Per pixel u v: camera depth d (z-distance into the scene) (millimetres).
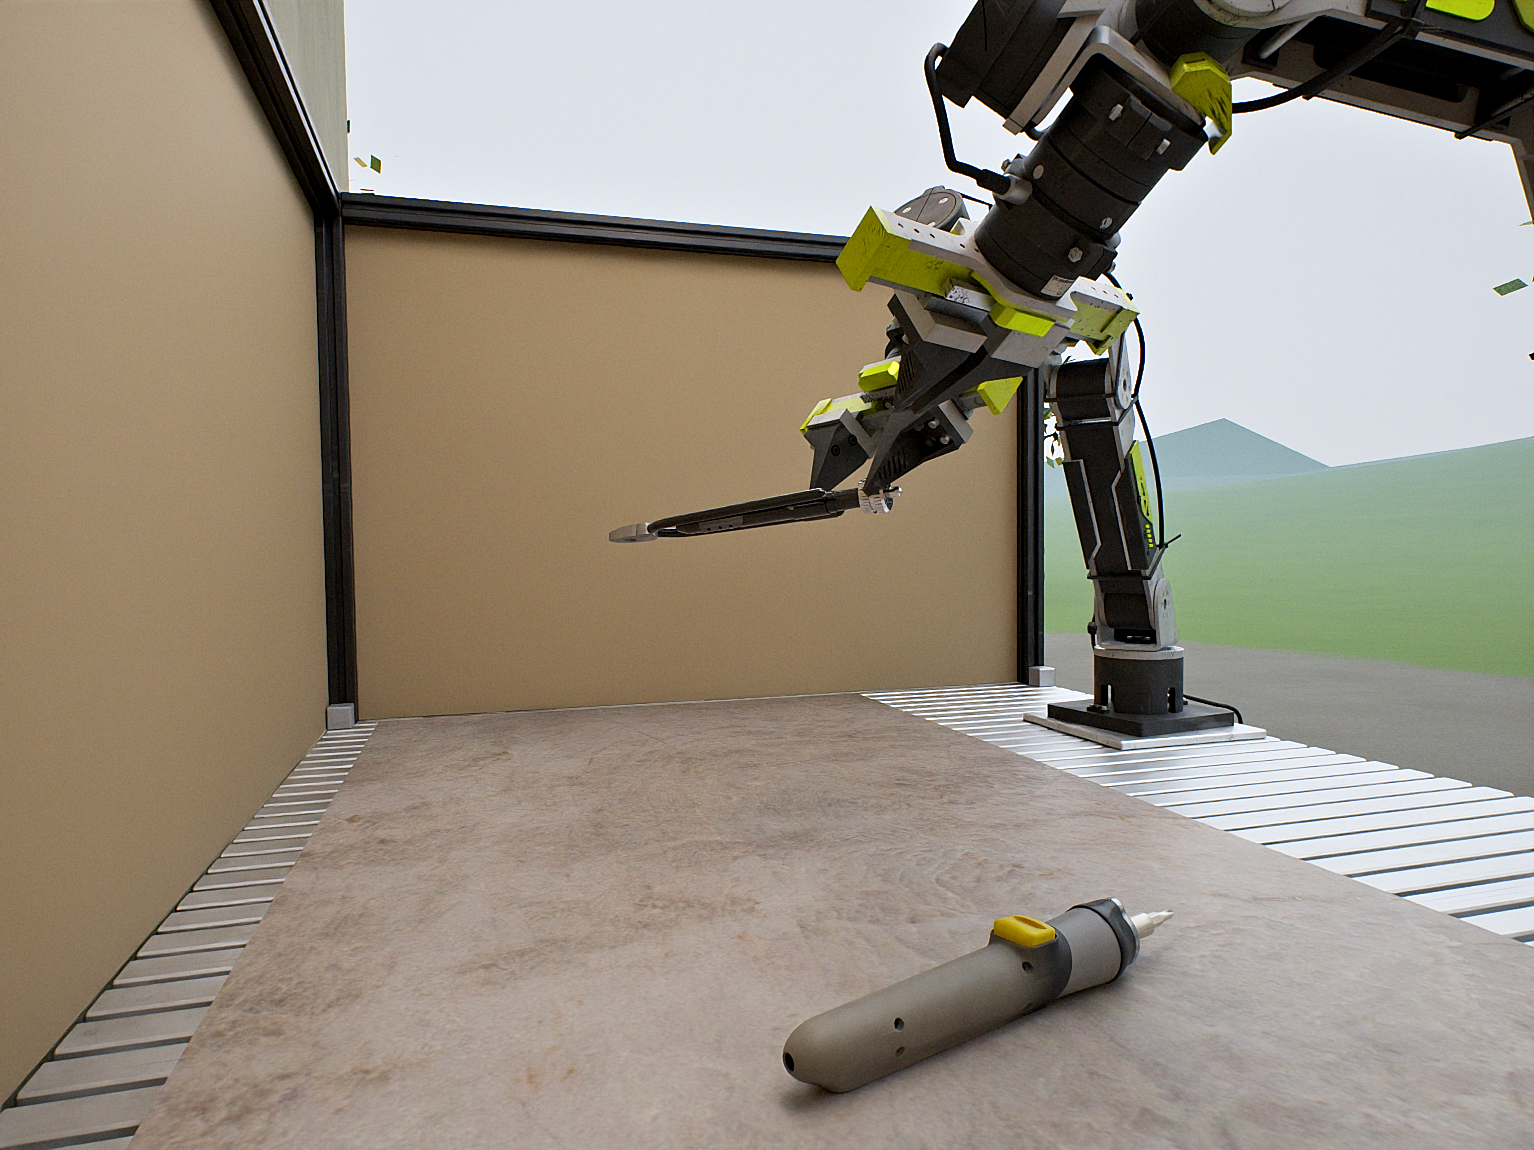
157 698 545
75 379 443
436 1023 420
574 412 1250
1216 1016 418
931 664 1412
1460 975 454
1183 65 410
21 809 382
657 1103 357
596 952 492
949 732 1062
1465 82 472
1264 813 733
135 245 526
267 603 832
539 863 633
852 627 1373
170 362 582
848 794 800
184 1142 337
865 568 1376
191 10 644
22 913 380
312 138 939
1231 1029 406
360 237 1168
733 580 1320
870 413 682
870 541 1377
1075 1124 341
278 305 909
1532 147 480
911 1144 331
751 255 1303
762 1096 361
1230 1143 329
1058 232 439
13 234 386
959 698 1304
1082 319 523
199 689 626
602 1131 340
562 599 1254
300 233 1035
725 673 1321
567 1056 391
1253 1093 359
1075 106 425
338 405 1140
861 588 1375
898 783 836
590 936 512
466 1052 395
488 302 1214
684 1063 385
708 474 1304
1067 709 1076
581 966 475
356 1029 415
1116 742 968
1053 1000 434
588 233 1217
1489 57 422
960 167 417
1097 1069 377
